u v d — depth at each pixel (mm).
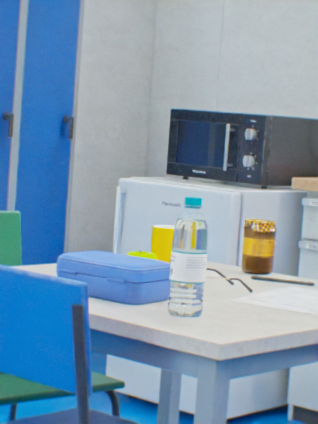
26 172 4325
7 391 2630
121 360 4403
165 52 5451
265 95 5069
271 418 4338
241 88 5156
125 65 5369
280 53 5011
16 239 3084
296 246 4346
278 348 2014
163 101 5464
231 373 1987
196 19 5322
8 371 2081
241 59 5153
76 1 4413
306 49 4920
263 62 5073
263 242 2734
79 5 4427
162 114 5470
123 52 5350
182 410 4371
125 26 5341
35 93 4315
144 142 5519
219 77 5238
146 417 4235
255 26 5098
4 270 2044
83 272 2261
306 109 4927
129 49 5377
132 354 2080
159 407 2977
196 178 4648
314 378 4230
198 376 1967
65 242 4511
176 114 4485
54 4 4333
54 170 4428
